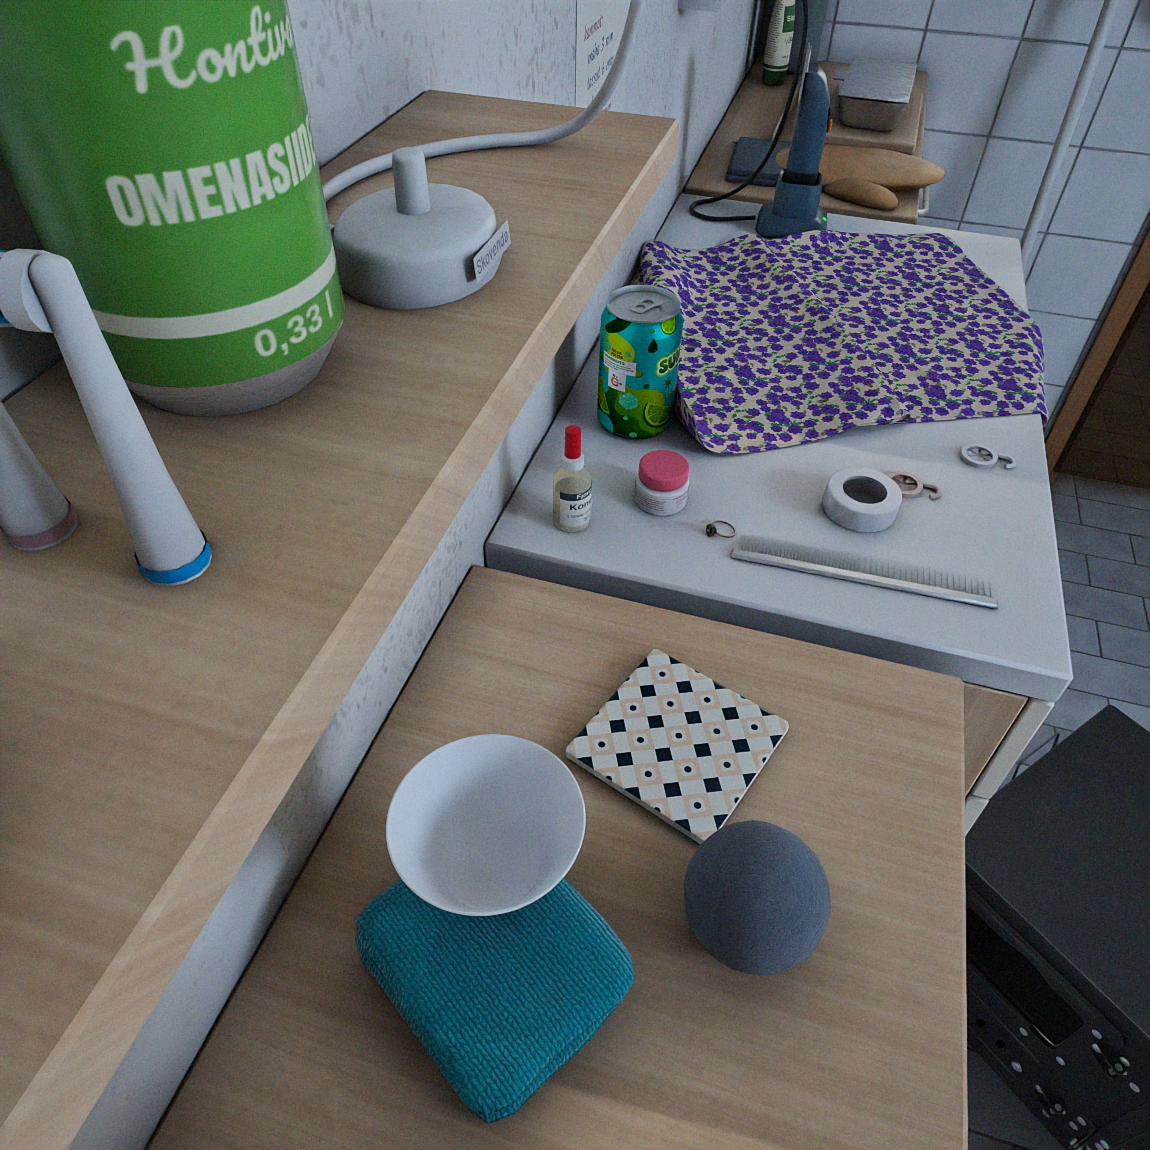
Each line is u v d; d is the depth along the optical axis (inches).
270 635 6.89
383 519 7.88
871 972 17.35
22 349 9.27
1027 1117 45.15
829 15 59.40
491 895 16.48
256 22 6.91
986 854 37.28
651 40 32.17
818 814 19.79
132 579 7.30
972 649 23.31
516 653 23.00
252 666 6.67
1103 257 64.50
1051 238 64.67
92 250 7.41
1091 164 60.75
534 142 14.35
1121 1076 34.45
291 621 7.00
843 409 30.49
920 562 25.64
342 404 9.14
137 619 6.99
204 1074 15.91
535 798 16.60
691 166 46.29
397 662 21.53
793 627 24.45
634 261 37.80
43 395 9.18
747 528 26.59
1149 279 64.22
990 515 27.17
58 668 6.63
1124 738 41.57
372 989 16.99
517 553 25.81
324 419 8.95
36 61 6.36
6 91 6.61
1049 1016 36.78
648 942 17.71
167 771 6.02
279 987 16.99
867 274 38.29
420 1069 16.02
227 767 6.04
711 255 39.38
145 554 7.04
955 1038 16.51
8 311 5.54
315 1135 15.26
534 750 16.37
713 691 21.77
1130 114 58.15
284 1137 15.23
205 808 5.82
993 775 26.27
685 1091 15.82
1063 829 38.16
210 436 8.72
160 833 5.69
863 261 39.17
